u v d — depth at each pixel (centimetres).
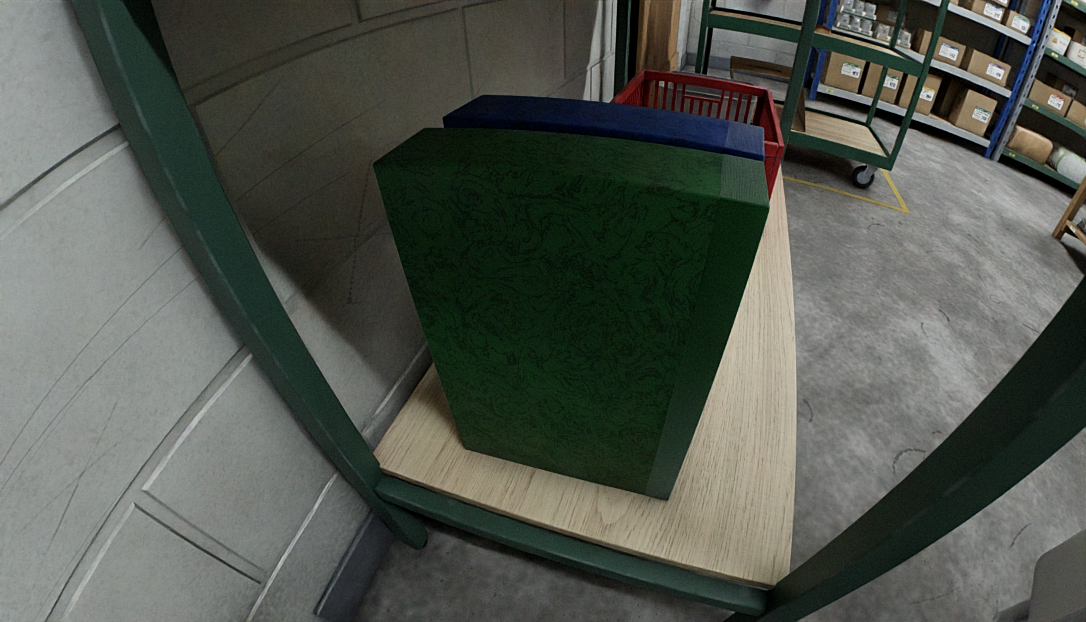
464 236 29.7
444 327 37.8
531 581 67.9
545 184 25.1
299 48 31.7
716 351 31.3
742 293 27.0
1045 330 14.4
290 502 47.4
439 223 29.4
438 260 32.1
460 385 44.0
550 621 63.9
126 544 27.0
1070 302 12.8
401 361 64.7
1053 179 232.5
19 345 16.9
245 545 41.1
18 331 16.7
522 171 24.9
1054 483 73.8
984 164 216.7
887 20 212.1
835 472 79.2
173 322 29.1
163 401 29.5
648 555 46.6
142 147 18.8
